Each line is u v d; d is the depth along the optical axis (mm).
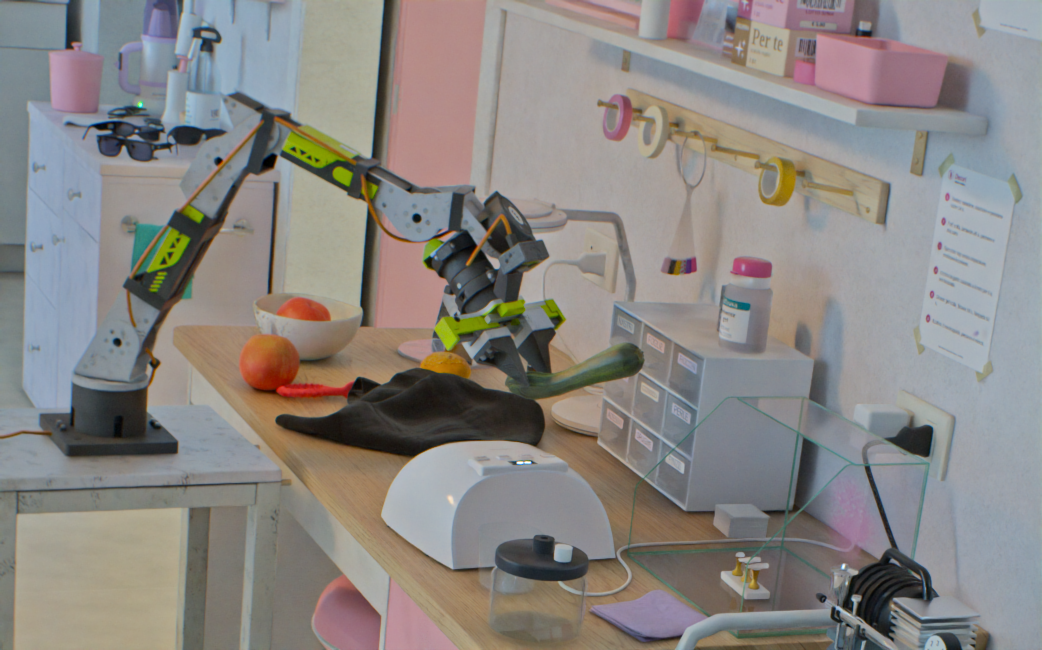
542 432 2995
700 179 2967
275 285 4951
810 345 2815
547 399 3223
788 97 2492
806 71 2541
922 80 2427
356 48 4767
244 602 2809
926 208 2557
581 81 3420
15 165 6888
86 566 4565
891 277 2633
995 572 2465
